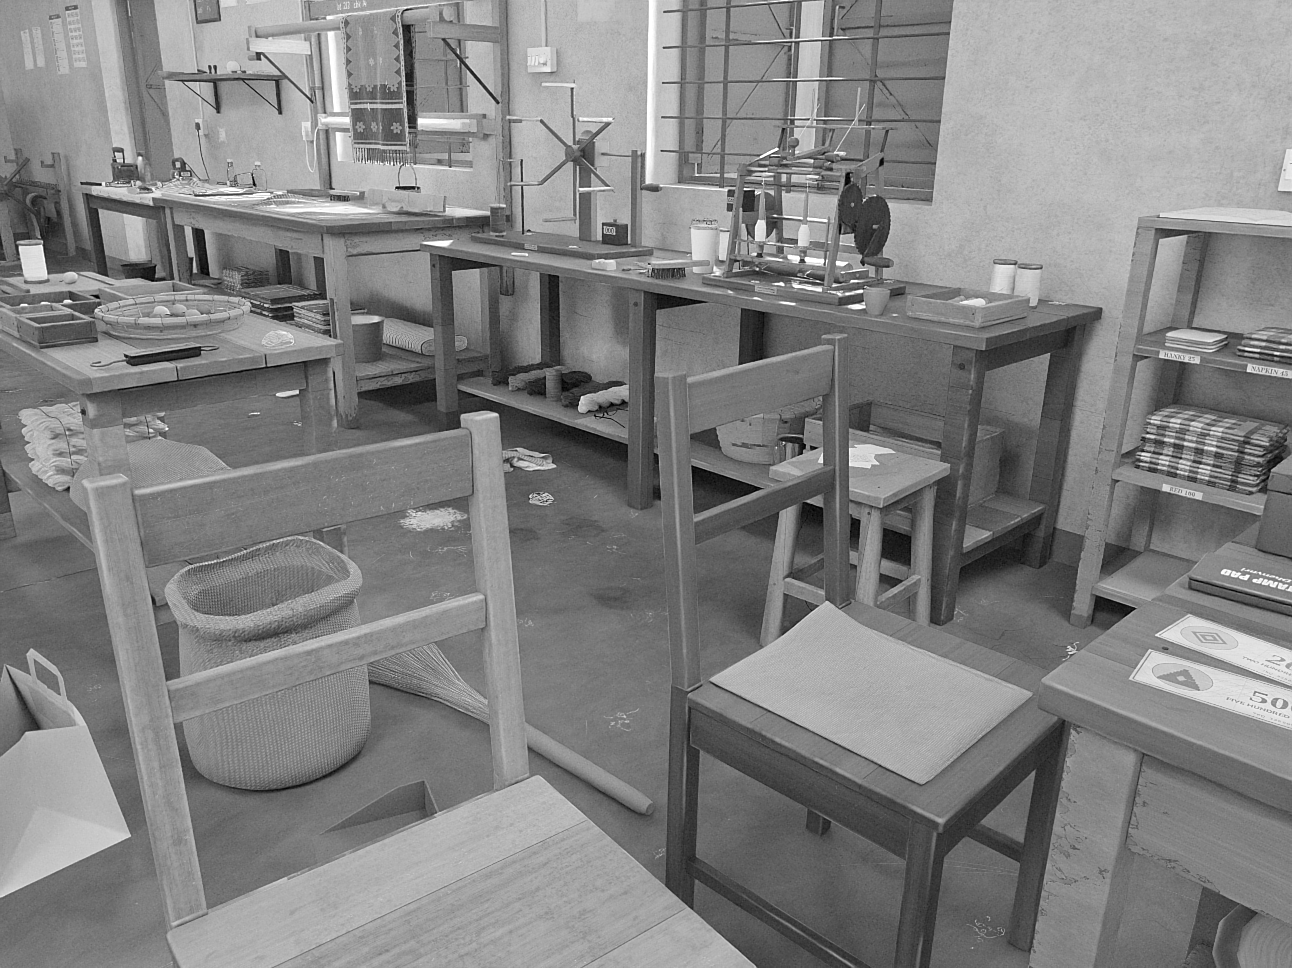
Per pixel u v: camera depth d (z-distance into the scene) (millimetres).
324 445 2396
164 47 6596
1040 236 2810
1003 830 1839
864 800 1242
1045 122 2733
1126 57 2557
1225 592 983
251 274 5841
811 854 1770
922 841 1187
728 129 4005
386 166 5054
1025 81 2747
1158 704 802
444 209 4235
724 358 3738
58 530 3078
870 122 3193
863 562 2244
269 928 983
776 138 4237
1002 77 2788
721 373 1373
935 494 2659
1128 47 2548
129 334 2318
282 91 5628
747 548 3037
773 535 3136
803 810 1882
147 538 921
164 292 2818
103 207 5930
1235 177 2444
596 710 2189
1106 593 2519
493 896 1028
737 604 2683
